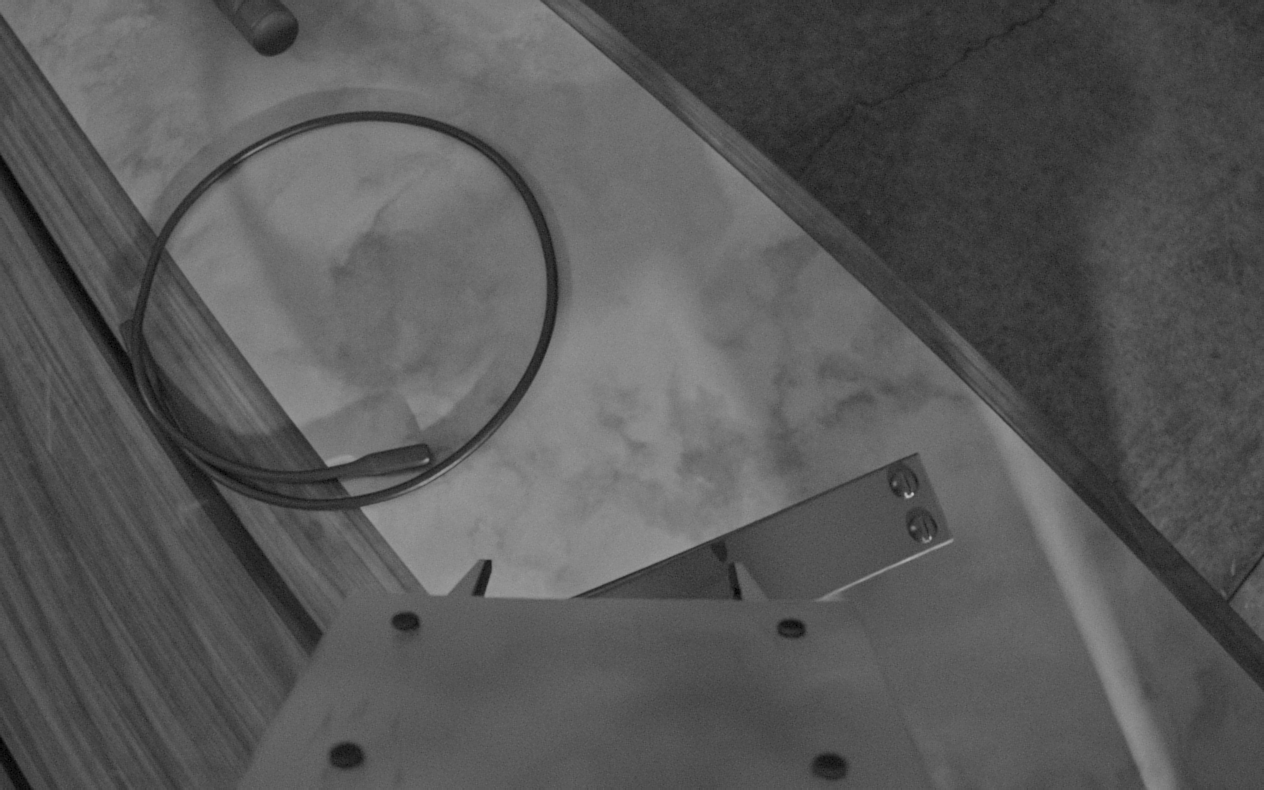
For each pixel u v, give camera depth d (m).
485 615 0.198
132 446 0.375
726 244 0.393
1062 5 1.192
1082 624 0.341
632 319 0.384
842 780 0.147
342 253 0.397
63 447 0.375
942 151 1.120
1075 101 1.142
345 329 0.386
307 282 0.393
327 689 0.169
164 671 0.346
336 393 0.377
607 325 0.383
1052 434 0.365
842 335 0.379
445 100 0.420
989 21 1.184
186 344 0.388
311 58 0.432
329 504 0.359
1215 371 1.023
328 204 0.405
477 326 0.385
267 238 0.401
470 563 0.355
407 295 0.390
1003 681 0.335
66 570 0.359
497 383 0.377
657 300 0.386
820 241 0.394
